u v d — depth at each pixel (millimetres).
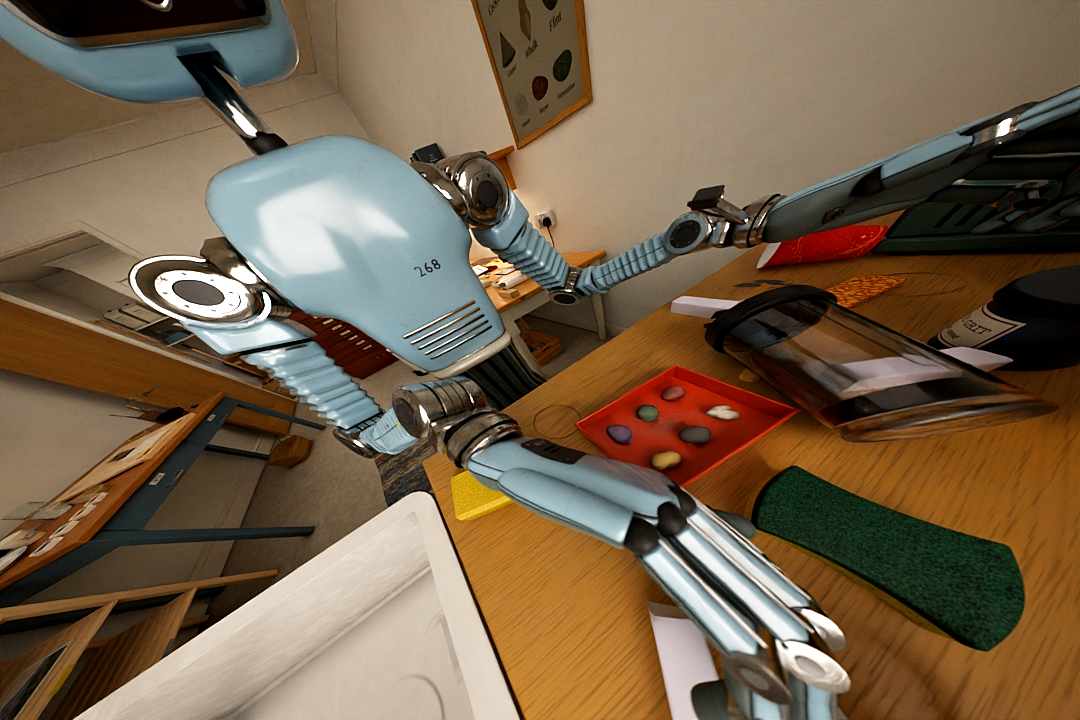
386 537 272
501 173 308
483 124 1085
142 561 1115
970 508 141
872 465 169
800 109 518
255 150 221
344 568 265
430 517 252
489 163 291
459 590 194
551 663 149
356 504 1311
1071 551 121
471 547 216
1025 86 372
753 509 160
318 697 323
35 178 1329
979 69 383
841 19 422
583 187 996
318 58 1440
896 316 250
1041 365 173
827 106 494
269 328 274
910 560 120
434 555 222
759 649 69
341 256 257
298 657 343
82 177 1394
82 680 797
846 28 425
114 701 217
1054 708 97
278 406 2483
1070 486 135
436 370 461
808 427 200
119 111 1264
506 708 142
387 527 261
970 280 253
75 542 711
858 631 123
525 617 169
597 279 479
